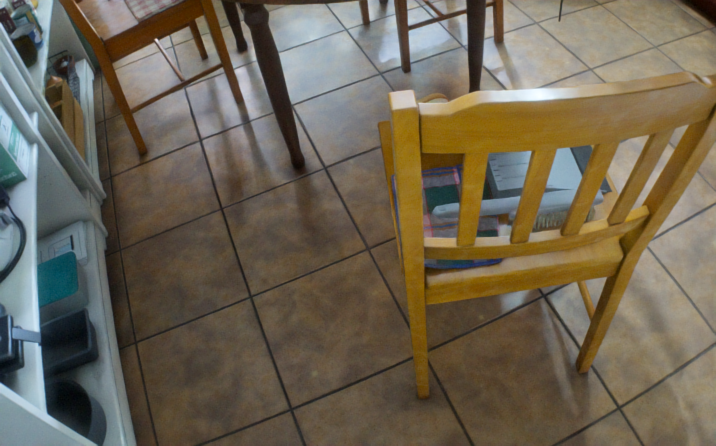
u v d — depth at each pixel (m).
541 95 0.504
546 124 0.528
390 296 1.388
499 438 1.133
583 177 0.636
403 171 0.600
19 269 1.047
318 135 1.781
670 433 1.068
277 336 1.358
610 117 0.523
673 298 1.267
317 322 1.369
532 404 1.168
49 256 1.474
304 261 1.487
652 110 0.521
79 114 1.817
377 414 1.205
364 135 1.754
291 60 2.057
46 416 0.829
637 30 1.948
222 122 1.886
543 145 0.557
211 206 1.652
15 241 1.098
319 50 2.074
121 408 1.204
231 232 1.580
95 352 1.252
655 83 0.498
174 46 2.246
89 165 1.716
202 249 1.555
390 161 1.053
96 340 1.297
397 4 1.702
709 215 1.399
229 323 1.397
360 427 1.191
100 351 1.283
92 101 2.036
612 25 1.980
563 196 0.875
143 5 1.576
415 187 0.629
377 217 1.547
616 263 0.890
